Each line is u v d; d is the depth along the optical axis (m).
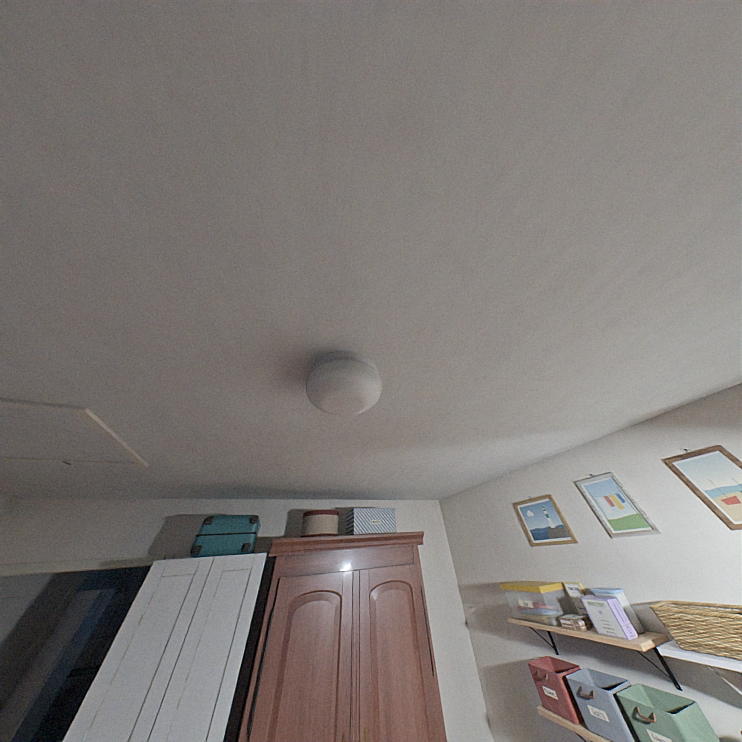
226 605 1.191
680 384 0.956
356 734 1.070
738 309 0.648
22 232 0.390
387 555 1.644
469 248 0.464
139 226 0.395
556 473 1.573
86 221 0.384
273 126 0.317
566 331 0.667
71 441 0.951
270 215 0.396
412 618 1.443
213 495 1.795
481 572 1.938
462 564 2.140
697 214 0.444
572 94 0.313
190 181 0.355
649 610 1.076
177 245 0.422
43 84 0.277
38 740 1.925
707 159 0.379
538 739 1.347
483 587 1.890
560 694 1.148
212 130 0.316
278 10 0.251
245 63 0.276
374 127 0.324
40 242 0.403
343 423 1.013
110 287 0.473
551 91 0.310
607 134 0.347
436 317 0.594
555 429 1.241
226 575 1.264
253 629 1.501
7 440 0.908
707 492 0.998
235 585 1.251
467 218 0.421
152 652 1.019
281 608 1.256
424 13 0.259
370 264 0.475
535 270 0.511
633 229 0.458
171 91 0.288
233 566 1.293
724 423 1.000
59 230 0.392
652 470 1.165
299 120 0.314
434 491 2.267
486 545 1.951
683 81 0.311
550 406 1.027
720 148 0.369
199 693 0.995
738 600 0.884
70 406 0.770
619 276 0.538
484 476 1.939
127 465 1.173
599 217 0.436
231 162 0.342
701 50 0.292
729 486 0.952
